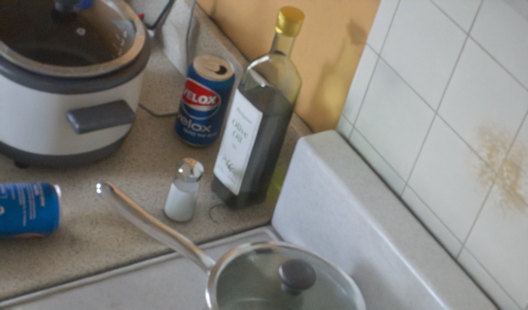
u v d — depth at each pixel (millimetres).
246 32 1592
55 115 1408
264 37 1560
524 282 1237
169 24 1716
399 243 1311
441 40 1268
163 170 1538
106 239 1417
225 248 1457
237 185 1479
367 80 1387
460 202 1296
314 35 1469
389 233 1320
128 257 1404
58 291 1335
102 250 1401
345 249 1383
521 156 1204
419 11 1287
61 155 1454
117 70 1439
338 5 1417
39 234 1368
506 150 1220
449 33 1255
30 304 1312
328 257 1415
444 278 1285
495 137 1230
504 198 1237
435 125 1305
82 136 1445
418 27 1294
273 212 1526
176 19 1697
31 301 1316
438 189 1323
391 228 1328
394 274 1316
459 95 1263
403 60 1327
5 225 1338
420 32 1293
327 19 1440
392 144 1374
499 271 1266
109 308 1336
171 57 1729
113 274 1375
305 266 1236
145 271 1395
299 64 1508
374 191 1371
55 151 1446
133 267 1390
